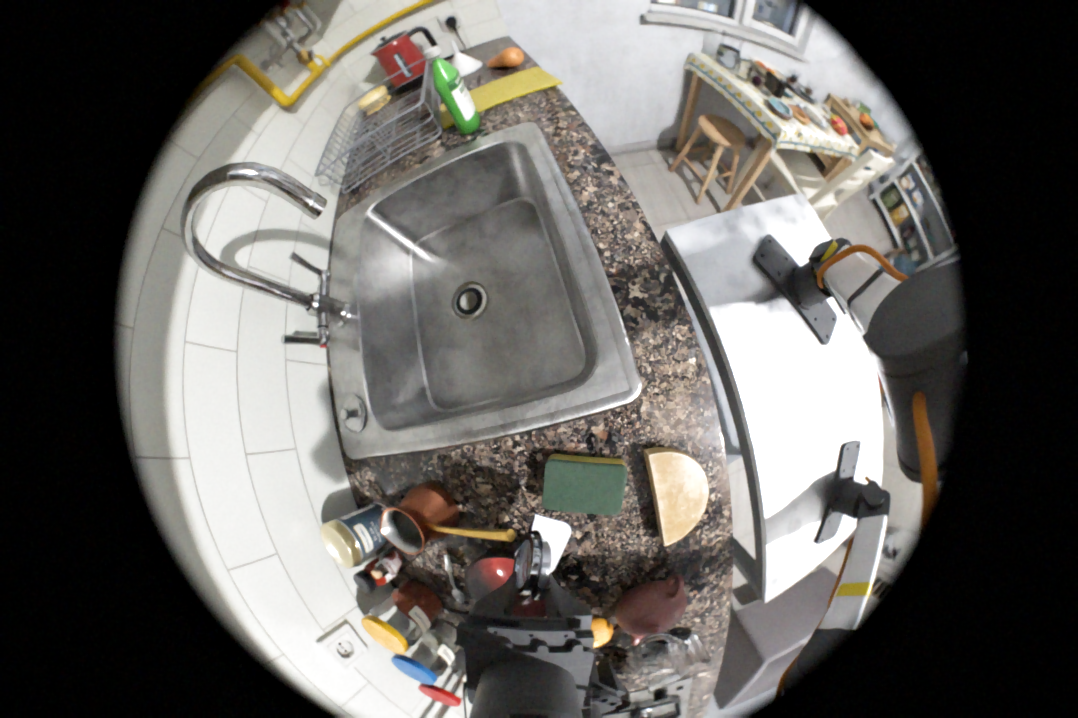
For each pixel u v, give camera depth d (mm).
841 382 244
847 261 135
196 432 110
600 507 264
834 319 254
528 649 79
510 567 285
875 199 864
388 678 130
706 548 251
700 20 399
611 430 307
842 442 225
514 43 519
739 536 910
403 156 464
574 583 276
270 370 273
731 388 311
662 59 685
